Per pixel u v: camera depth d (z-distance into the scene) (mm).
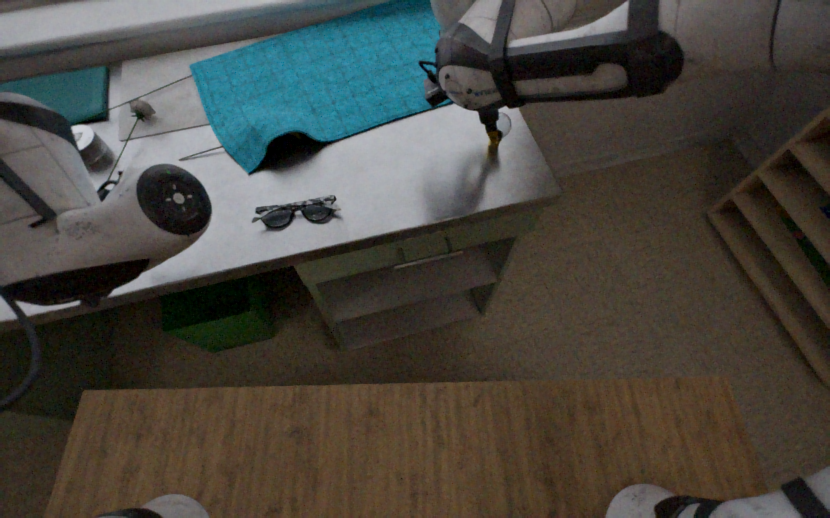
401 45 909
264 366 1464
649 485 622
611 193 1783
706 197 1771
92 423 672
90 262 357
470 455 648
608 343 1493
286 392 692
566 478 633
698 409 676
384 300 1136
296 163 771
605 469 638
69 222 344
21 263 330
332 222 713
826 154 1273
